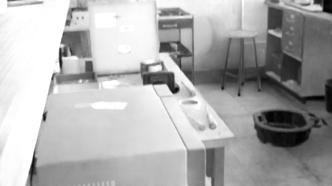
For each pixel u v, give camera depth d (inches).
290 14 156.84
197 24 177.81
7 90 8.51
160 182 35.65
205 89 177.85
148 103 45.77
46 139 37.77
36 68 8.87
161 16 157.22
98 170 34.29
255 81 186.32
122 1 87.47
